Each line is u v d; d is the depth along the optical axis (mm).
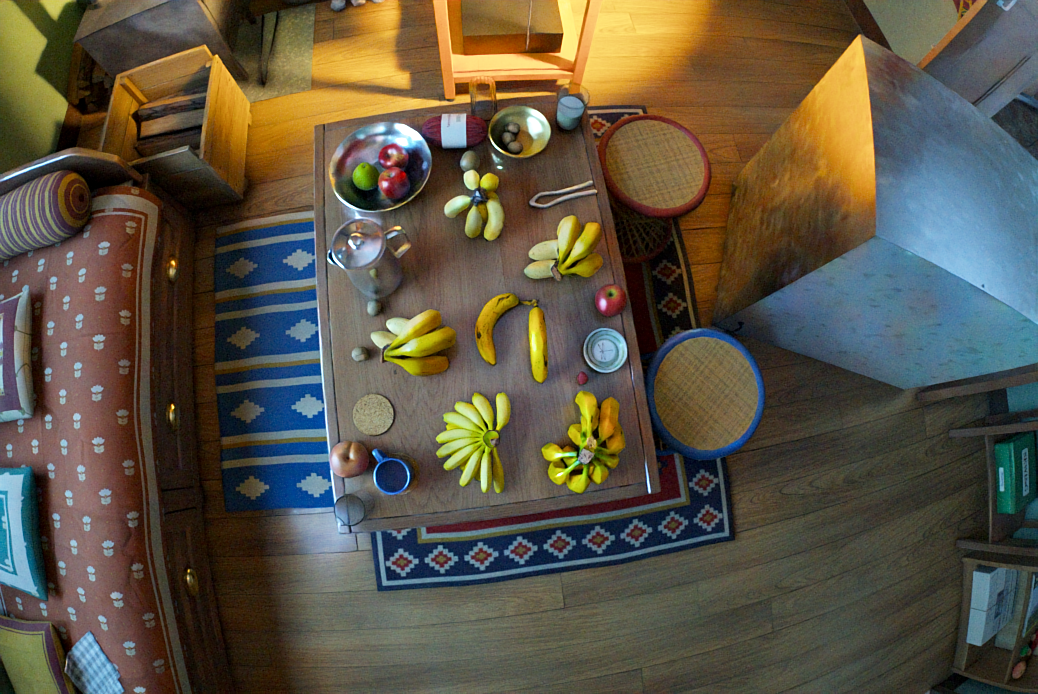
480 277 1123
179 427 1343
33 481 961
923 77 866
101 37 1265
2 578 863
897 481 1457
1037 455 1201
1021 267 778
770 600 1389
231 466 1454
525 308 1111
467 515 1027
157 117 1440
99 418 1035
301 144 1671
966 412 1502
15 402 966
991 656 1154
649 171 1237
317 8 1802
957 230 787
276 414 1490
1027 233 796
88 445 1012
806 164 1111
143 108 1391
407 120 1200
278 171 1651
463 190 1163
